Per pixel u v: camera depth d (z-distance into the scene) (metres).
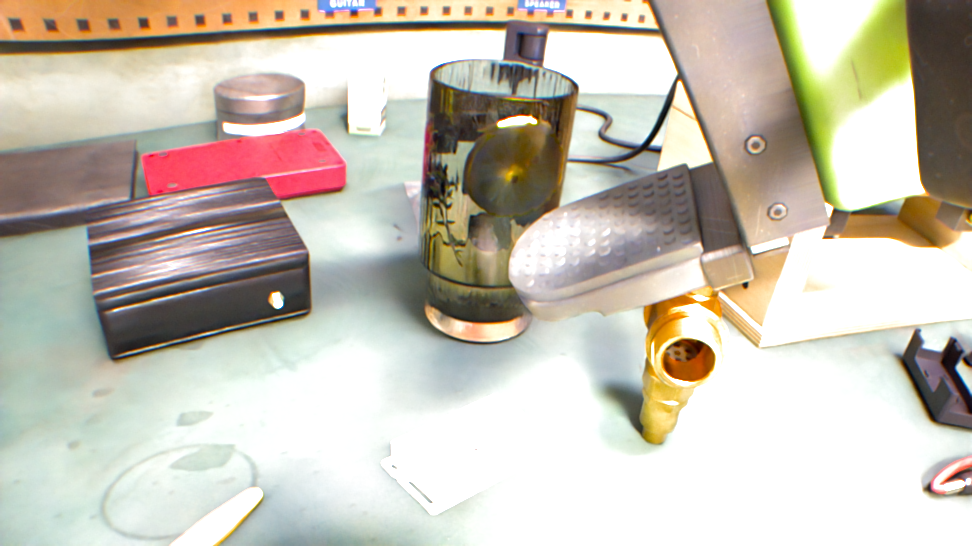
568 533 0.365
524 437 0.381
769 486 0.413
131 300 0.371
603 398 0.439
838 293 0.564
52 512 0.317
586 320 0.492
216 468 0.354
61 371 0.382
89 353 0.396
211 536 0.322
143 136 0.619
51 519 0.315
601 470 0.398
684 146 0.513
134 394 0.379
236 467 0.357
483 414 0.393
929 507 0.427
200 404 0.382
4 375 0.373
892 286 0.596
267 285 0.414
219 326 0.415
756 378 0.481
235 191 0.463
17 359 0.384
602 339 0.480
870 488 0.428
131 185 0.520
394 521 0.351
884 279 0.602
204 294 0.395
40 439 0.346
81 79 0.574
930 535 0.411
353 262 0.500
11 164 0.525
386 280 0.489
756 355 0.500
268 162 0.543
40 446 0.343
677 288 0.184
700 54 0.126
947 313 0.592
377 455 0.378
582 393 0.439
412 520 0.353
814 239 0.461
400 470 0.370
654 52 0.870
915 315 0.570
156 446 0.357
